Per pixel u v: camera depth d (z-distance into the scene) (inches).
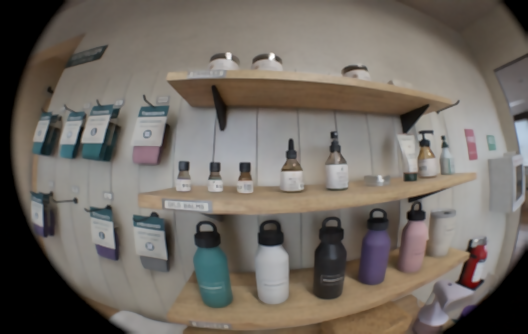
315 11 25.74
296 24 24.09
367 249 12.48
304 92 15.60
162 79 18.27
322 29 24.63
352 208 18.27
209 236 10.91
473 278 14.99
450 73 28.95
